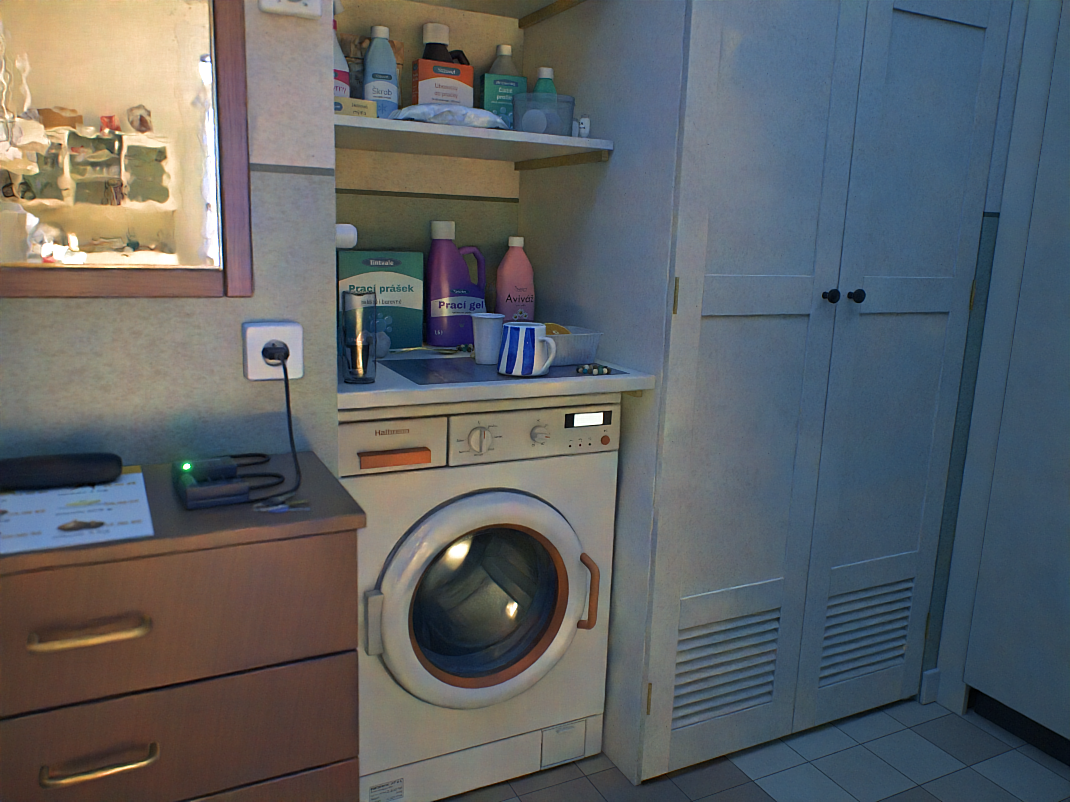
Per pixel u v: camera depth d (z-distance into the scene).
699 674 1.806
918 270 1.875
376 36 1.681
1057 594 1.856
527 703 1.765
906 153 1.789
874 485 1.945
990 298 1.981
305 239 1.255
